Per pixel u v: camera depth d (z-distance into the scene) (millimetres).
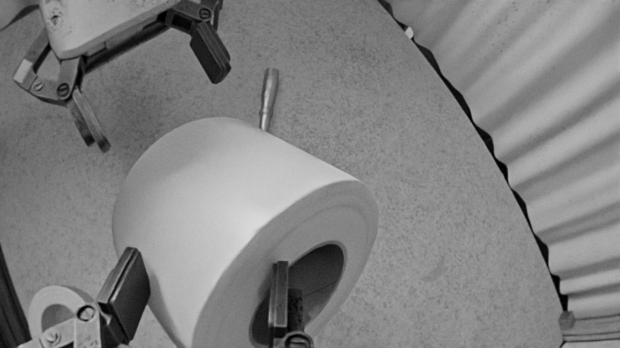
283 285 135
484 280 587
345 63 670
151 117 536
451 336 533
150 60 570
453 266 580
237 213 144
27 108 475
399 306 531
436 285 560
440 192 625
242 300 146
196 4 203
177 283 140
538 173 597
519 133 619
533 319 587
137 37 217
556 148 544
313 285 232
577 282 581
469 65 662
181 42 598
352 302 516
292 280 240
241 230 138
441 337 529
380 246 559
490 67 624
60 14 150
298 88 622
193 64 588
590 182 491
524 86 552
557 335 590
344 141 608
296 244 159
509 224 647
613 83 367
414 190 611
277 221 141
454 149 669
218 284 130
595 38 367
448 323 540
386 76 686
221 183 158
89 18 160
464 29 629
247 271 140
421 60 734
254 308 156
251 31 643
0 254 373
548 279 632
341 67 664
